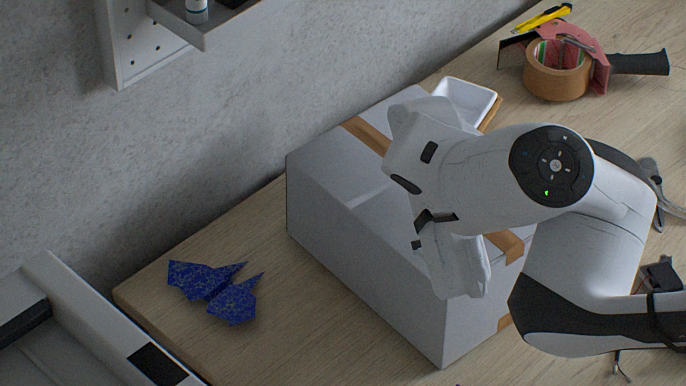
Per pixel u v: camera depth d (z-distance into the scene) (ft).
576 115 6.567
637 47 6.968
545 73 6.506
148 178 5.670
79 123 5.175
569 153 3.644
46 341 4.949
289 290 5.716
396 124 4.375
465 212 3.918
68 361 4.884
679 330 3.482
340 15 6.105
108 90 5.204
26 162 5.063
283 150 6.319
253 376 5.382
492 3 7.070
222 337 5.523
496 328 5.532
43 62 4.863
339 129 5.739
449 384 5.372
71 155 5.234
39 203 5.235
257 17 4.979
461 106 6.481
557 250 3.769
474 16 7.000
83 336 4.884
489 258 5.221
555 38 6.703
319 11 5.970
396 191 5.479
